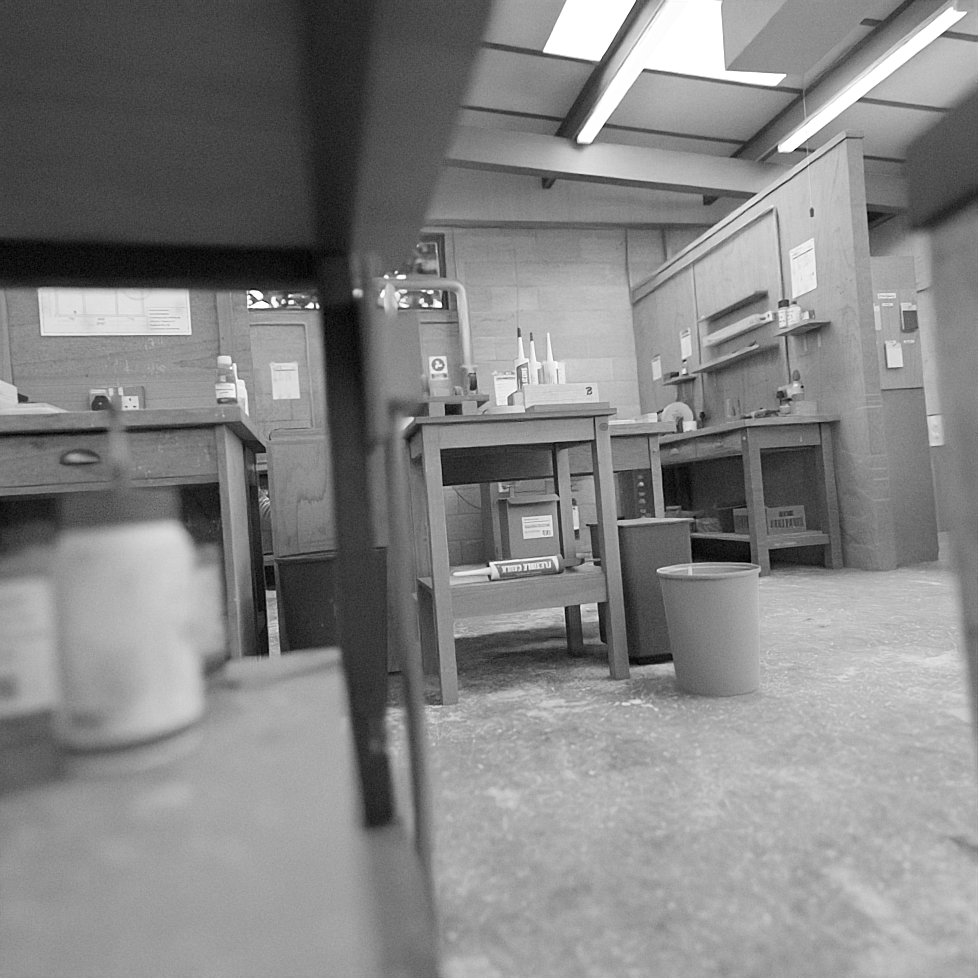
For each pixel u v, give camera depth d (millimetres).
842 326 3952
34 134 535
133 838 352
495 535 5522
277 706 569
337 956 246
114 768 451
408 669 699
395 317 648
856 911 889
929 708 1602
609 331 6409
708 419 5344
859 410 3871
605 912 918
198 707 496
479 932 897
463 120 5596
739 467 4996
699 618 1793
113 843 345
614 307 6430
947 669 1897
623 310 6450
